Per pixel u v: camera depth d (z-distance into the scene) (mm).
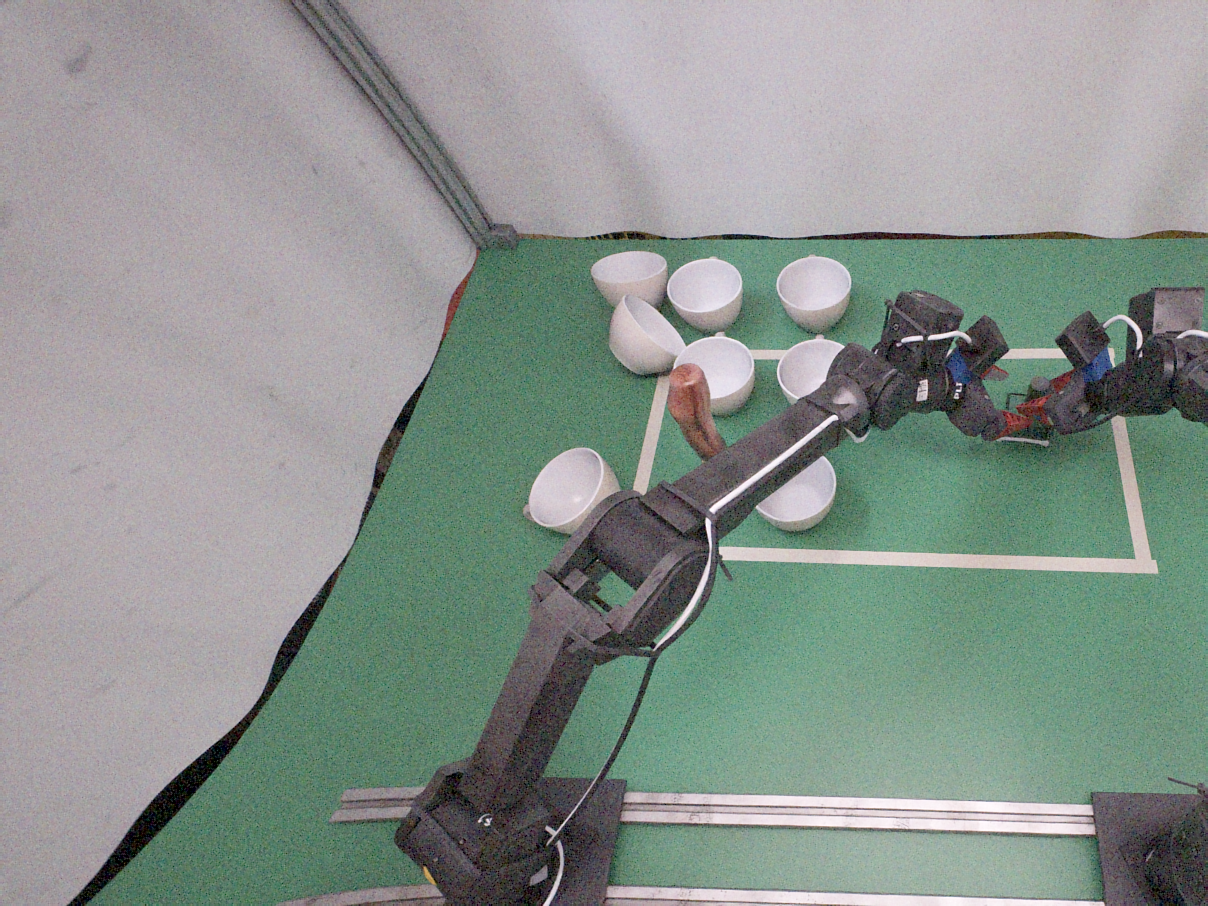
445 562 813
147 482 666
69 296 660
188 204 728
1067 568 789
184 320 713
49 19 698
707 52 850
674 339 954
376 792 662
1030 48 834
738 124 923
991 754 692
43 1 700
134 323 684
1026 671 732
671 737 709
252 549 732
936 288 1011
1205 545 799
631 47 846
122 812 691
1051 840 653
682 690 732
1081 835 628
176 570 689
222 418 715
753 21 816
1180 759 686
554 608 440
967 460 865
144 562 674
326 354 820
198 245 730
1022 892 633
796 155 951
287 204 793
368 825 678
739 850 656
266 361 763
